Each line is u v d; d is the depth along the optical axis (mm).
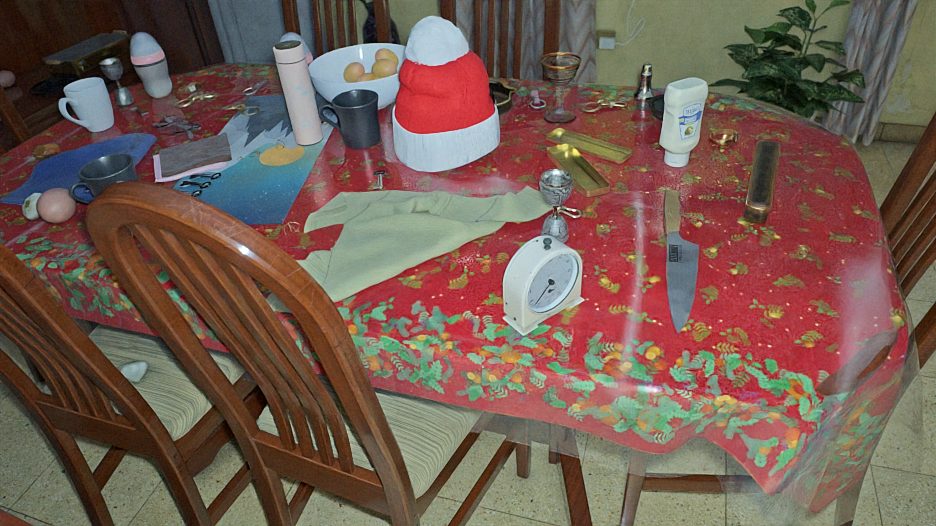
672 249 897
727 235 925
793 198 992
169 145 1296
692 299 815
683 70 2754
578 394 736
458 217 996
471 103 1063
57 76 2317
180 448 1103
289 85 1162
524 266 751
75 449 1216
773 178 977
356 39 1760
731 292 826
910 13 2245
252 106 1423
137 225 638
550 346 769
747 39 2595
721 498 1406
